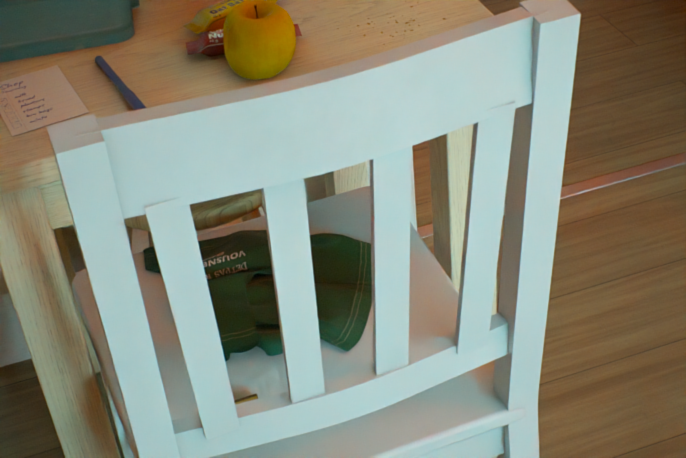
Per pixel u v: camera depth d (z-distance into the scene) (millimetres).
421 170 2352
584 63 2637
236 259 1387
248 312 1296
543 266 1056
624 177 2265
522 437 1214
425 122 881
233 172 845
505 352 1134
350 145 862
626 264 2059
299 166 857
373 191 916
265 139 835
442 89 872
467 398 1204
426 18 1274
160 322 1344
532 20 877
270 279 1364
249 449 1174
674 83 2533
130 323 909
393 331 1039
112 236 846
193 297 917
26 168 1113
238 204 1536
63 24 1321
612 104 2487
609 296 1995
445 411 1192
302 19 1299
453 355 1100
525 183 979
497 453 1233
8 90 1225
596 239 2124
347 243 1409
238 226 1481
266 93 818
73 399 1319
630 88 2533
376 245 957
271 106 821
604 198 2221
